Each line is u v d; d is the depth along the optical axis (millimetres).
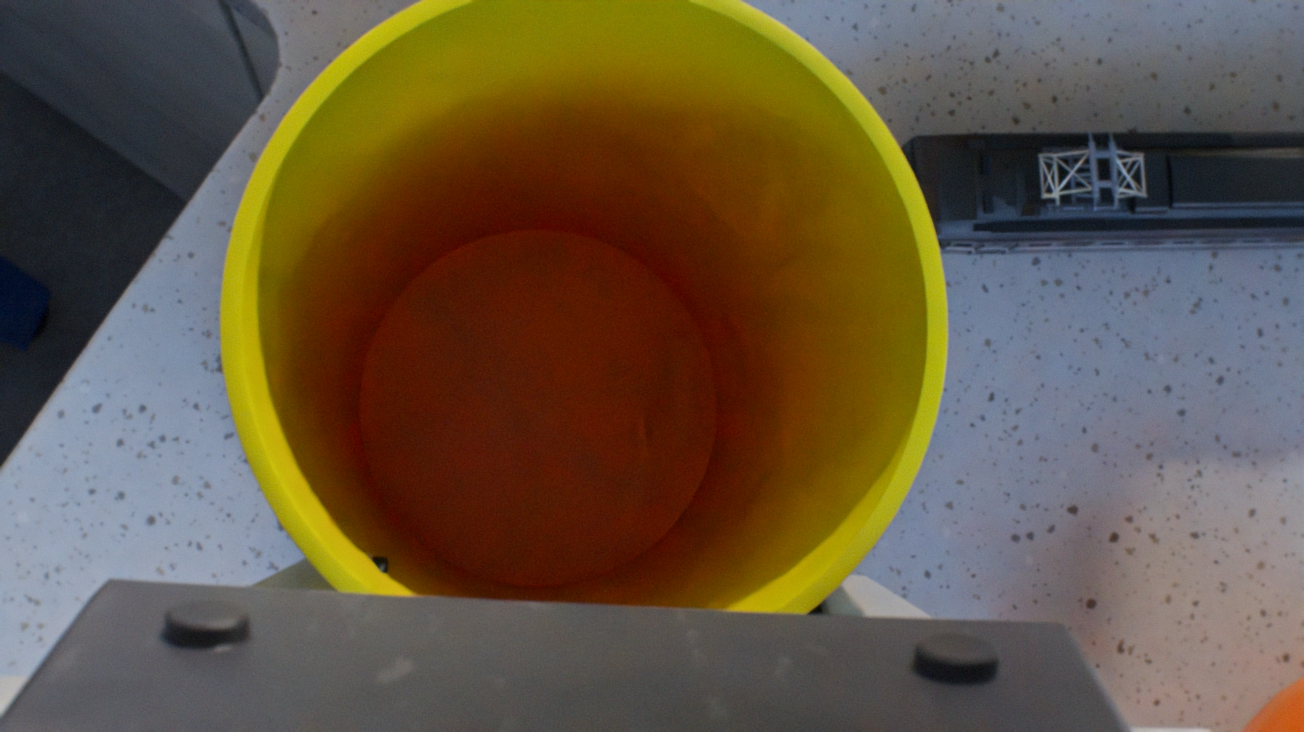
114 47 693
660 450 347
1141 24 367
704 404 349
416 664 139
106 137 1041
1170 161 338
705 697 136
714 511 319
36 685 131
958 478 355
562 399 346
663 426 348
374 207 282
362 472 324
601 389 347
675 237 323
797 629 150
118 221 1219
